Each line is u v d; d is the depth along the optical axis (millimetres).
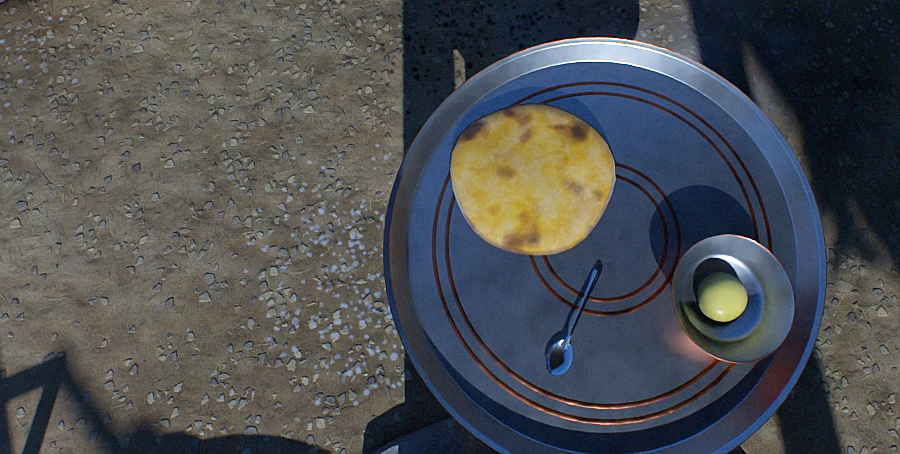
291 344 693
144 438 651
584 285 396
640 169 428
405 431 665
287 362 685
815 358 713
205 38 834
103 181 753
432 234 404
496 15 869
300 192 759
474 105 440
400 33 851
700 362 382
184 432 655
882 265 758
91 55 817
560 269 399
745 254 386
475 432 344
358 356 691
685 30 874
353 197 760
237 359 684
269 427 660
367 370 686
